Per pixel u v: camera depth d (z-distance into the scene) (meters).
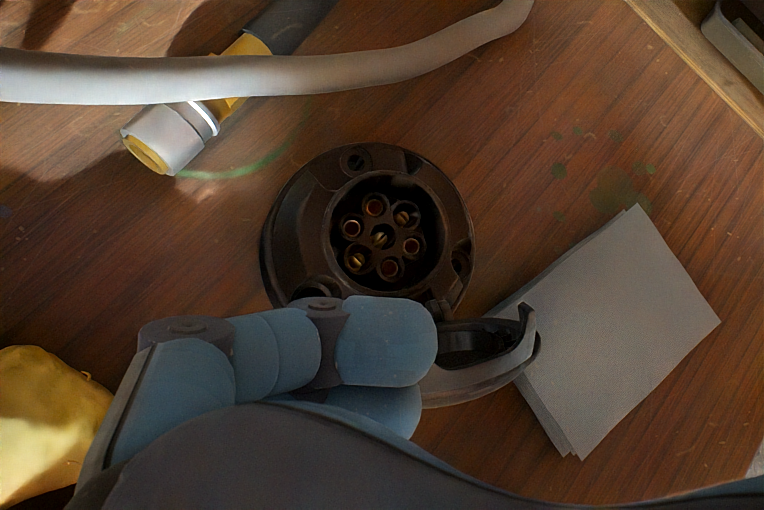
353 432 0.056
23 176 0.244
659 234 0.305
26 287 0.234
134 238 0.250
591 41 0.347
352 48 0.301
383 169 0.264
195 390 0.077
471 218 0.296
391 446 0.055
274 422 0.056
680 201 0.336
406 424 0.116
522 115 0.320
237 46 0.265
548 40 0.338
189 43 0.278
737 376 0.317
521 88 0.324
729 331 0.323
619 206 0.323
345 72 0.253
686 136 0.349
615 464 0.285
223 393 0.082
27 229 0.239
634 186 0.329
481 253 0.293
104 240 0.246
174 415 0.070
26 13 0.260
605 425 0.269
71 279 0.239
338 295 0.231
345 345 0.109
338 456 0.052
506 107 0.319
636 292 0.291
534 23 0.338
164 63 0.208
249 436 0.054
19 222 0.239
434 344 0.113
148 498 0.052
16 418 0.195
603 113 0.336
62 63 0.185
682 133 0.349
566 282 0.281
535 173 0.313
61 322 0.234
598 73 0.342
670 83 0.356
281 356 0.101
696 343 0.295
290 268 0.230
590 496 0.277
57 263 0.239
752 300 0.332
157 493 0.052
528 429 0.277
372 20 0.309
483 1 0.332
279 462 0.051
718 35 1.082
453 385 0.169
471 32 0.297
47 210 0.243
